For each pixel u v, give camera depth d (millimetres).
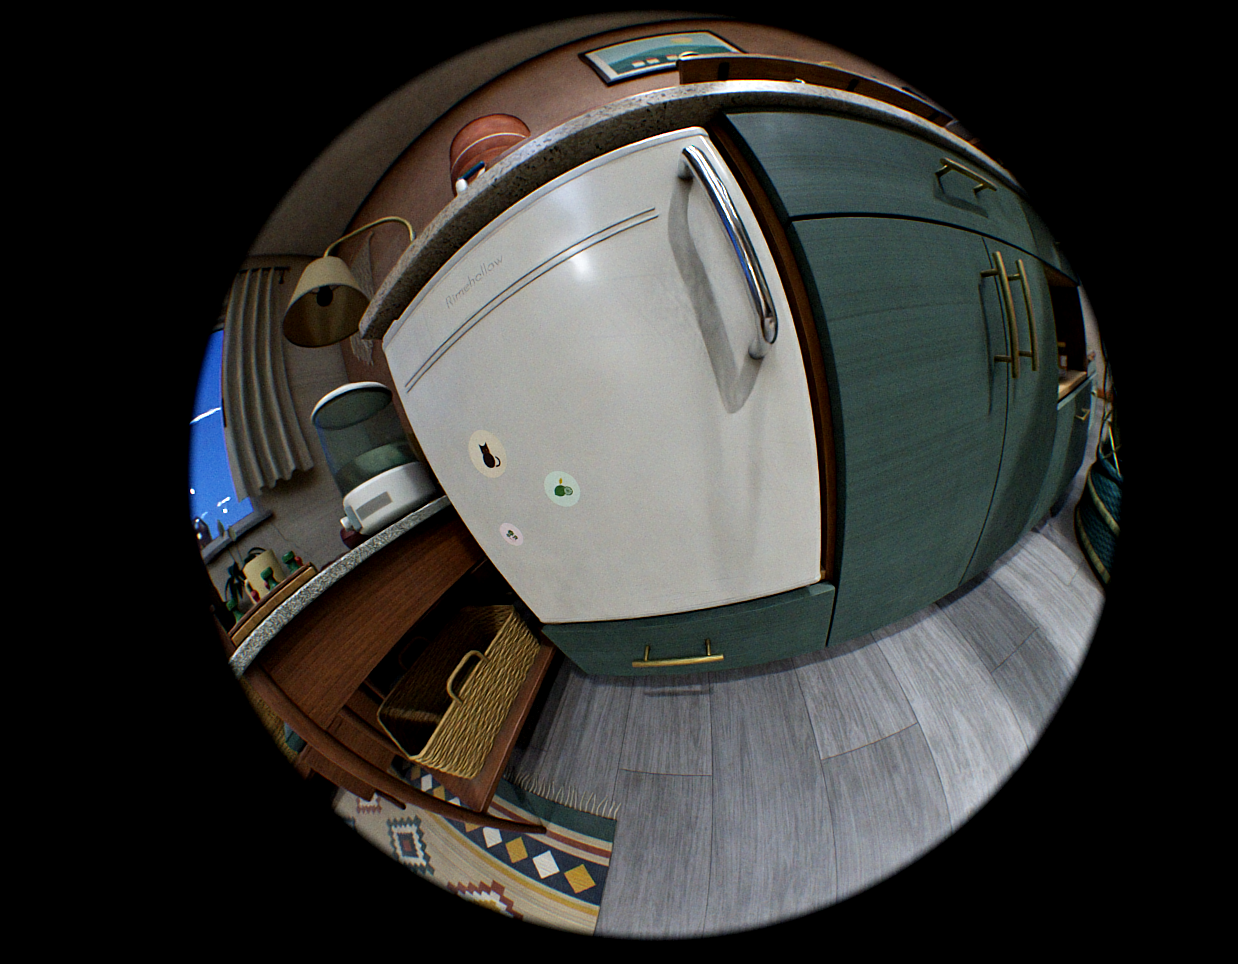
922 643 253
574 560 256
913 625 294
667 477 201
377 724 178
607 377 173
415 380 188
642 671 380
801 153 80
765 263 127
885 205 84
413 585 229
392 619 182
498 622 466
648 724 352
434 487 345
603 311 153
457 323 163
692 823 154
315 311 222
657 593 263
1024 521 160
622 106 65
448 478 234
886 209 85
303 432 450
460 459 221
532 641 428
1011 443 131
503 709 289
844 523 212
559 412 188
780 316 141
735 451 185
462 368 180
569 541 245
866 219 97
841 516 216
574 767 280
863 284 125
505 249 135
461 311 158
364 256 407
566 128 77
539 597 298
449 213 111
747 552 224
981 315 94
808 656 369
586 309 154
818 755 196
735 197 107
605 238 130
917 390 148
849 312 137
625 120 78
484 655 305
